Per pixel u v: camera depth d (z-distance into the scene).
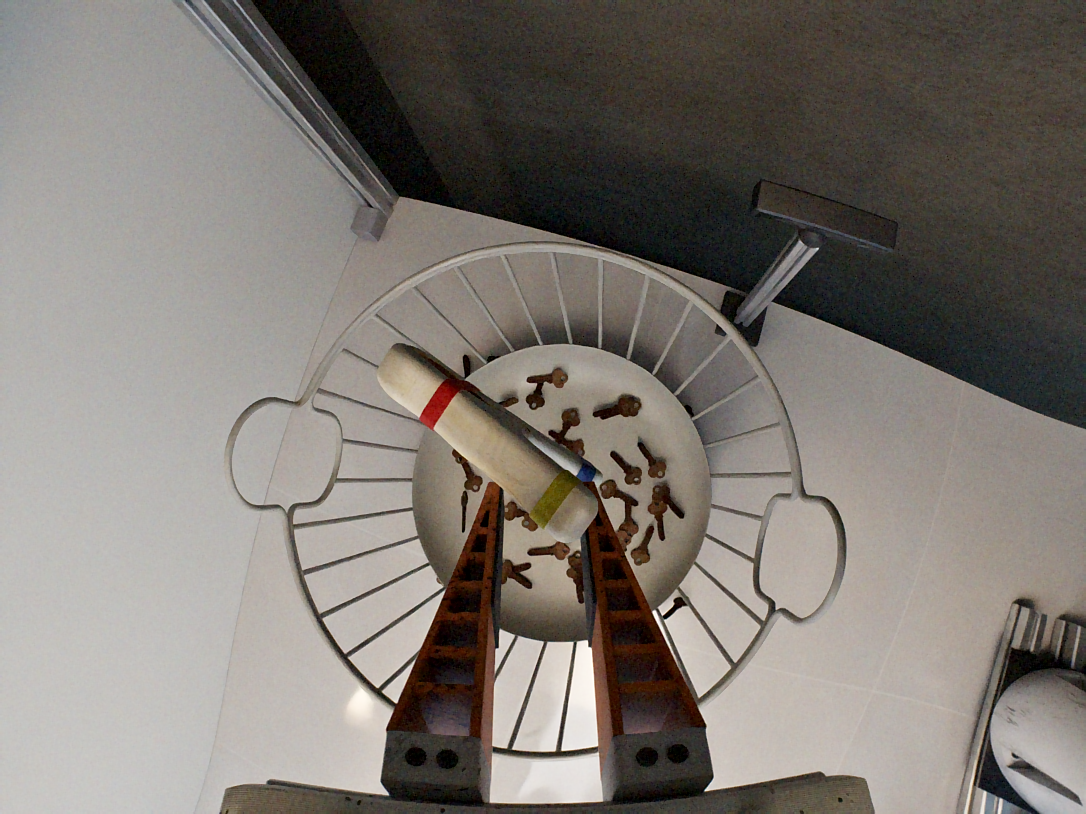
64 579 0.408
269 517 0.756
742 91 0.675
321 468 0.756
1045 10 0.406
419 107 1.023
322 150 0.605
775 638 0.662
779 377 0.704
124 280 0.401
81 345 0.374
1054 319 0.813
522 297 0.522
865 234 0.381
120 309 0.406
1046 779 0.534
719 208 1.040
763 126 0.733
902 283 0.983
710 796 0.083
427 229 0.782
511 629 0.652
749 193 0.940
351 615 0.725
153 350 0.466
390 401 0.756
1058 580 0.617
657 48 0.653
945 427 0.667
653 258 1.426
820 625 0.656
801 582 0.668
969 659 0.618
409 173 1.203
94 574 0.441
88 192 0.337
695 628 0.676
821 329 0.705
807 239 0.424
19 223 0.302
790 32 0.525
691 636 0.675
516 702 0.687
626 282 0.741
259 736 0.716
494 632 0.145
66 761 0.467
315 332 0.771
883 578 0.653
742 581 0.677
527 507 0.163
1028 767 0.552
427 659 0.120
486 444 0.172
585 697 0.679
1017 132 0.511
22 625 0.384
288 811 0.077
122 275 0.396
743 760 0.641
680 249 1.307
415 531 0.730
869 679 0.635
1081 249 0.637
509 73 0.827
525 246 0.416
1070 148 0.508
